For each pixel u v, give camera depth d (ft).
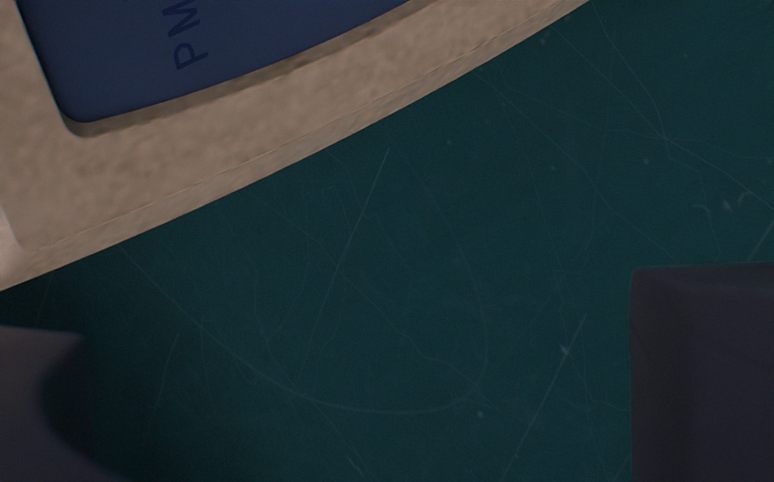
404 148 1.073
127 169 0.675
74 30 0.653
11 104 0.637
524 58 0.971
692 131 0.913
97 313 1.419
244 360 1.303
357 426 1.243
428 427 1.186
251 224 1.218
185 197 0.701
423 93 0.777
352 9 0.732
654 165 0.942
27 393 0.266
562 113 0.970
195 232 1.269
